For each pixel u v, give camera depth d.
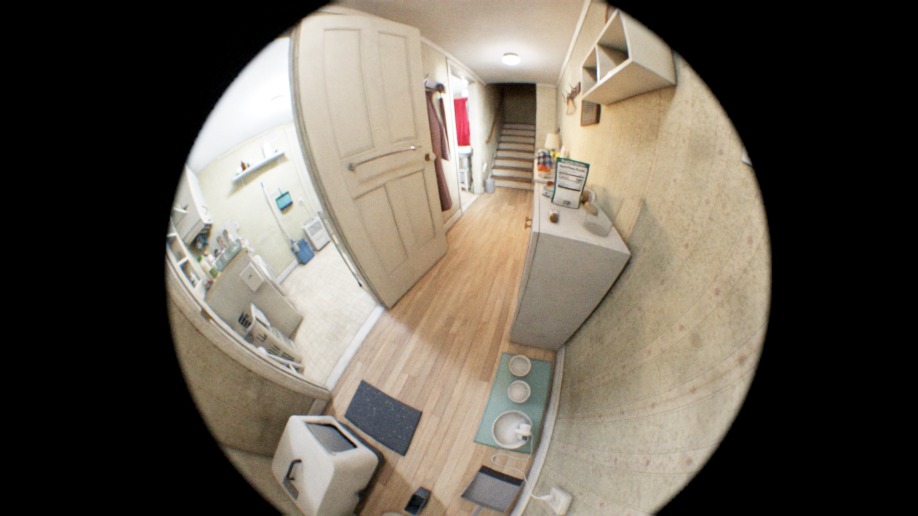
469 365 0.916
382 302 1.213
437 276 1.469
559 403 0.602
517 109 3.163
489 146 2.839
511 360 0.874
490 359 0.934
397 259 1.155
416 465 0.484
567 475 0.230
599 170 0.633
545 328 0.784
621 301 0.409
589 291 0.531
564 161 0.495
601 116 0.471
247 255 0.559
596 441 0.238
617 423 0.210
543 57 0.731
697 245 0.122
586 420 0.343
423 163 1.014
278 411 0.319
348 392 0.754
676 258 0.187
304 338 1.005
